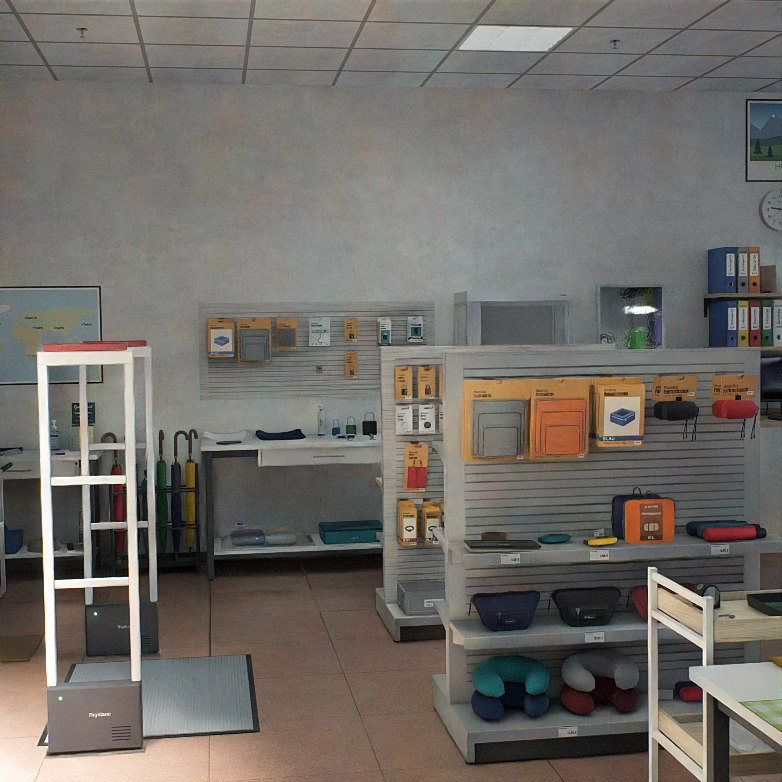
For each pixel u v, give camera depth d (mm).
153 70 7414
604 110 8227
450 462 4435
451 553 4453
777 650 5622
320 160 7952
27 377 7732
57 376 7760
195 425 7912
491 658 4394
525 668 4354
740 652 4644
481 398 4289
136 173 7778
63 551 7489
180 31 6467
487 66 7441
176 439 7580
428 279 8099
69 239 7735
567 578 4525
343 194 7986
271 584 7261
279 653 5699
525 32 6649
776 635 2847
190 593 7043
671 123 8303
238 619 6387
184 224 7839
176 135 7805
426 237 8083
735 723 3156
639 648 4581
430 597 5883
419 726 4619
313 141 7939
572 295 7817
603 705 4436
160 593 7055
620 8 6133
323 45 6832
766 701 2506
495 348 6161
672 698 4495
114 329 7804
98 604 5651
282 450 7429
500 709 4251
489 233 8147
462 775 4105
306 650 5745
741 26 6539
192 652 5740
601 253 8272
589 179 8234
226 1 5895
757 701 2507
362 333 8019
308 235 7964
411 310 8073
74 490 7815
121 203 7773
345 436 7656
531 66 7452
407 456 6016
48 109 7677
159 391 7867
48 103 7675
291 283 7962
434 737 4492
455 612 4466
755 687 2606
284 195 7928
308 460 7456
